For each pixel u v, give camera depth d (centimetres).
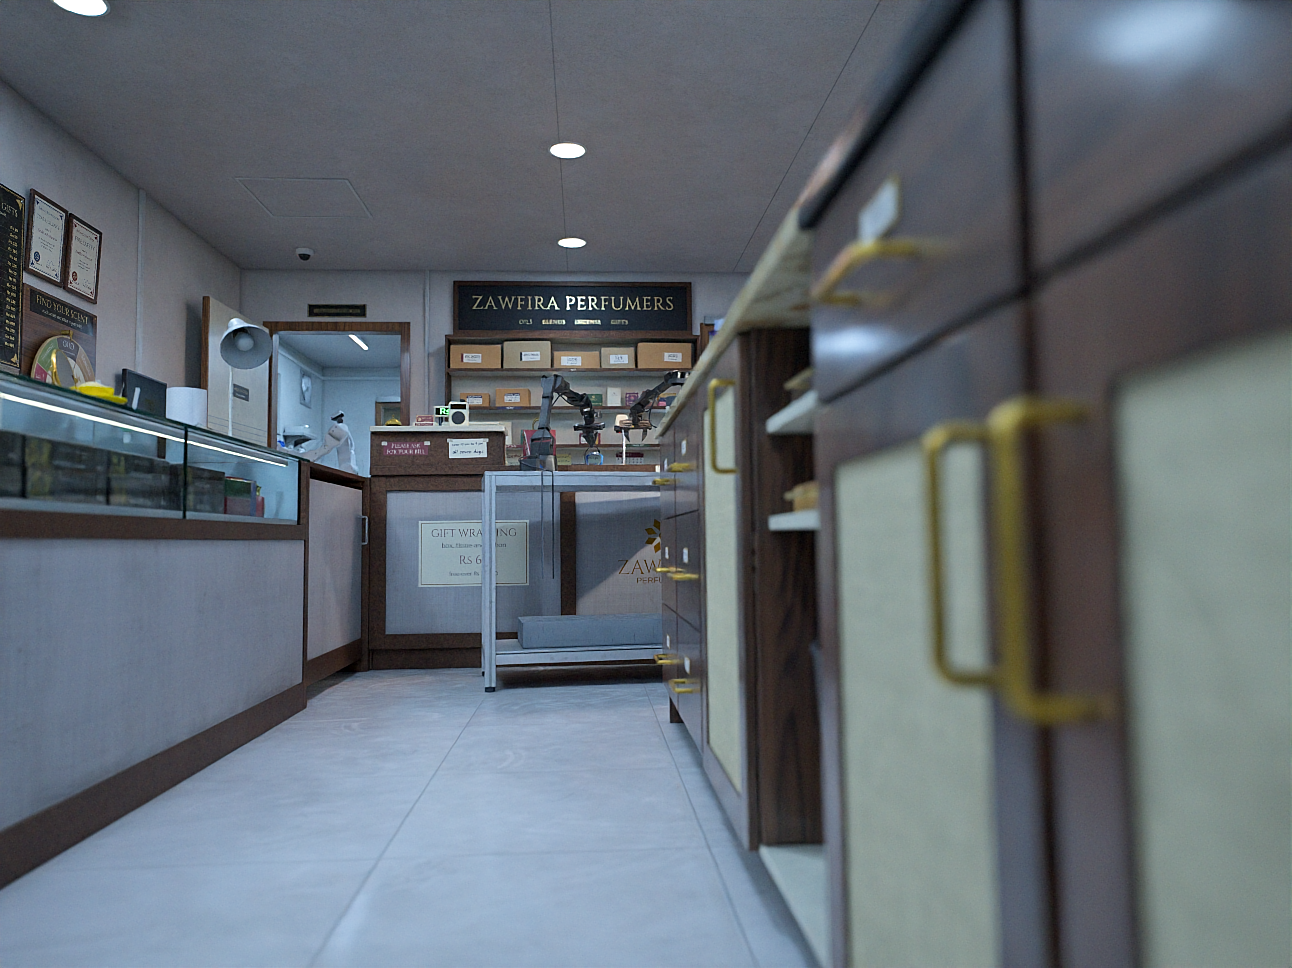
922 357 64.6
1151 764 39.8
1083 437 43.8
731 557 153.8
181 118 430.0
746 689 138.7
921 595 66.8
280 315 663.7
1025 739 49.9
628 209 553.5
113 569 192.8
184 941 133.5
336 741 266.9
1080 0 43.9
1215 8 34.6
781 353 140.6
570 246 620.0
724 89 407.8
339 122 435.4
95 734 185.4
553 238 604.7
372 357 983.2
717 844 172.5
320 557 351.1
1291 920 32.0
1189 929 37.4
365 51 373.1
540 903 145.5
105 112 423.5
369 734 276.0
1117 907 41.4
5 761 156.9
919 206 65.0
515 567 423.5
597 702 325.6
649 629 372.5
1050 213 46.8
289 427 899.7
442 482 422.3
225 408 585.9
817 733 137.0
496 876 157.4
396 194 525.6
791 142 463.0
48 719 169.4
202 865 165.0
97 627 186.4
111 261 483.1
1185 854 37.6
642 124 441.0
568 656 357.0
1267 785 33.1
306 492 324.2
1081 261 46.3
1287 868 32.2
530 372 654.5
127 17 348.0
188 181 504.0
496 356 650.7
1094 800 43.2
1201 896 36.7
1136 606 40.8
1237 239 33.5
